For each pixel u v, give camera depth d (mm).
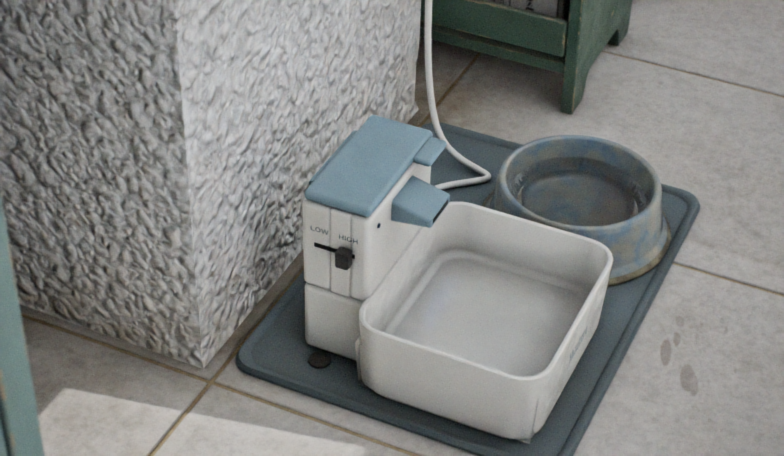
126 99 1171
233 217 1287
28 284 1352
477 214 1366
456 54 1722
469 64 1710
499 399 1214
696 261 1442
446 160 1554
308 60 1338
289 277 1411
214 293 1295
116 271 1291
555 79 1686
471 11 1602
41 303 1359
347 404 1275
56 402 1278
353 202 1212
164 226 1234
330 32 1364
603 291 1311
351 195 1219
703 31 1774
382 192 1225
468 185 1521
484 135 1584
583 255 1339
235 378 1305
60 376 1302
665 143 1594
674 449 1251
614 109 1642
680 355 1339
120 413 1269
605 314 1373
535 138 1596
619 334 1353
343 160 1256
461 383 1222
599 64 1712
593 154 1494
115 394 1286
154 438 1248
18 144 1254
